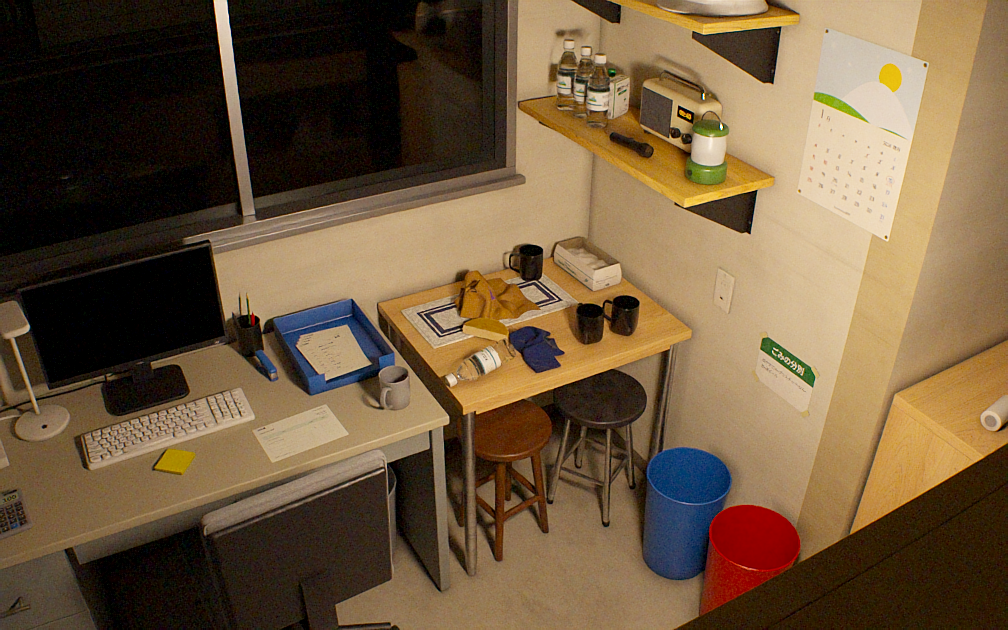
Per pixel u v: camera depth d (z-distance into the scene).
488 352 2.424
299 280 2.607
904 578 0.367
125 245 2.314
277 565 1.865
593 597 2.697
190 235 2.365
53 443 2.165
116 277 2.143
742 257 2.412
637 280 2.903
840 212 2.052
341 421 2.277
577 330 2.581
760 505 2.621
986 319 2.180
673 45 2.424
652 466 2.724
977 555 0.377
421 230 2.742
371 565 2.054
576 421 2.746
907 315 1.951
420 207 2.700
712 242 2.510
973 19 1.601
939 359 2.141
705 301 2.611
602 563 2.816
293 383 2.411
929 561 0.375
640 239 2.825
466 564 2.741
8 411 2.269
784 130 2.143
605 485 2.885
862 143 1.936
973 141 1.759
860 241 2.021
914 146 1.813
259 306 2.579
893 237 1.930
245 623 1.909
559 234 3.035
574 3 2.619
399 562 2.805
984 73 1.667
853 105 1.929
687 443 2.888
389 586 2.719
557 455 2.947
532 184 2.873
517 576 2.766
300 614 2.004
